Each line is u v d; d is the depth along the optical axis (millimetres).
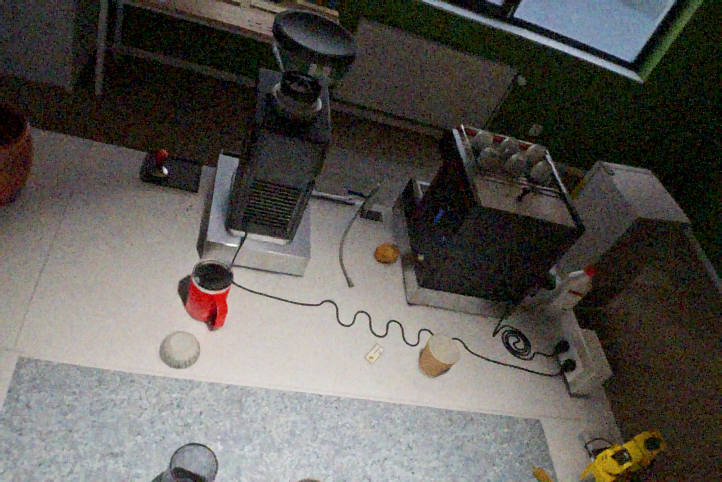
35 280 1450
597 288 3440
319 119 1482
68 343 1369
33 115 3108
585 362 1770
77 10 3049
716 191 4636
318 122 1471
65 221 1609
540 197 1692
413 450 1499
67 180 1714
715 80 4319
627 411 3152
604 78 4188
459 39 3895
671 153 4874
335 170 3731
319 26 1360
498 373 1792
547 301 2046
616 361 3410
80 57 3389
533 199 1670
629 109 4409
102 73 3298
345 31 1388
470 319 1913
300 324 1651
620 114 4441
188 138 3432
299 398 1485
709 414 3380
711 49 4109
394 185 3848
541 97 4285
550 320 2054
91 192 1715
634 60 4263
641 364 3473
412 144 4288
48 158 1745
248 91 4000
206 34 3753
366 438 1475
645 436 1423
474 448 1568
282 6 3458
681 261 4531
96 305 1466
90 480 1175
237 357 1507
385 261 1921
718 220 4571
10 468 1126
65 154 1782
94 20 3532
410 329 1788
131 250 1622
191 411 1362
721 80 4321
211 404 1391
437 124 4286
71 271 1507
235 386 1446
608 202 3127
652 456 1448
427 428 1560
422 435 1539
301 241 1735
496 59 4026
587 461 1673
